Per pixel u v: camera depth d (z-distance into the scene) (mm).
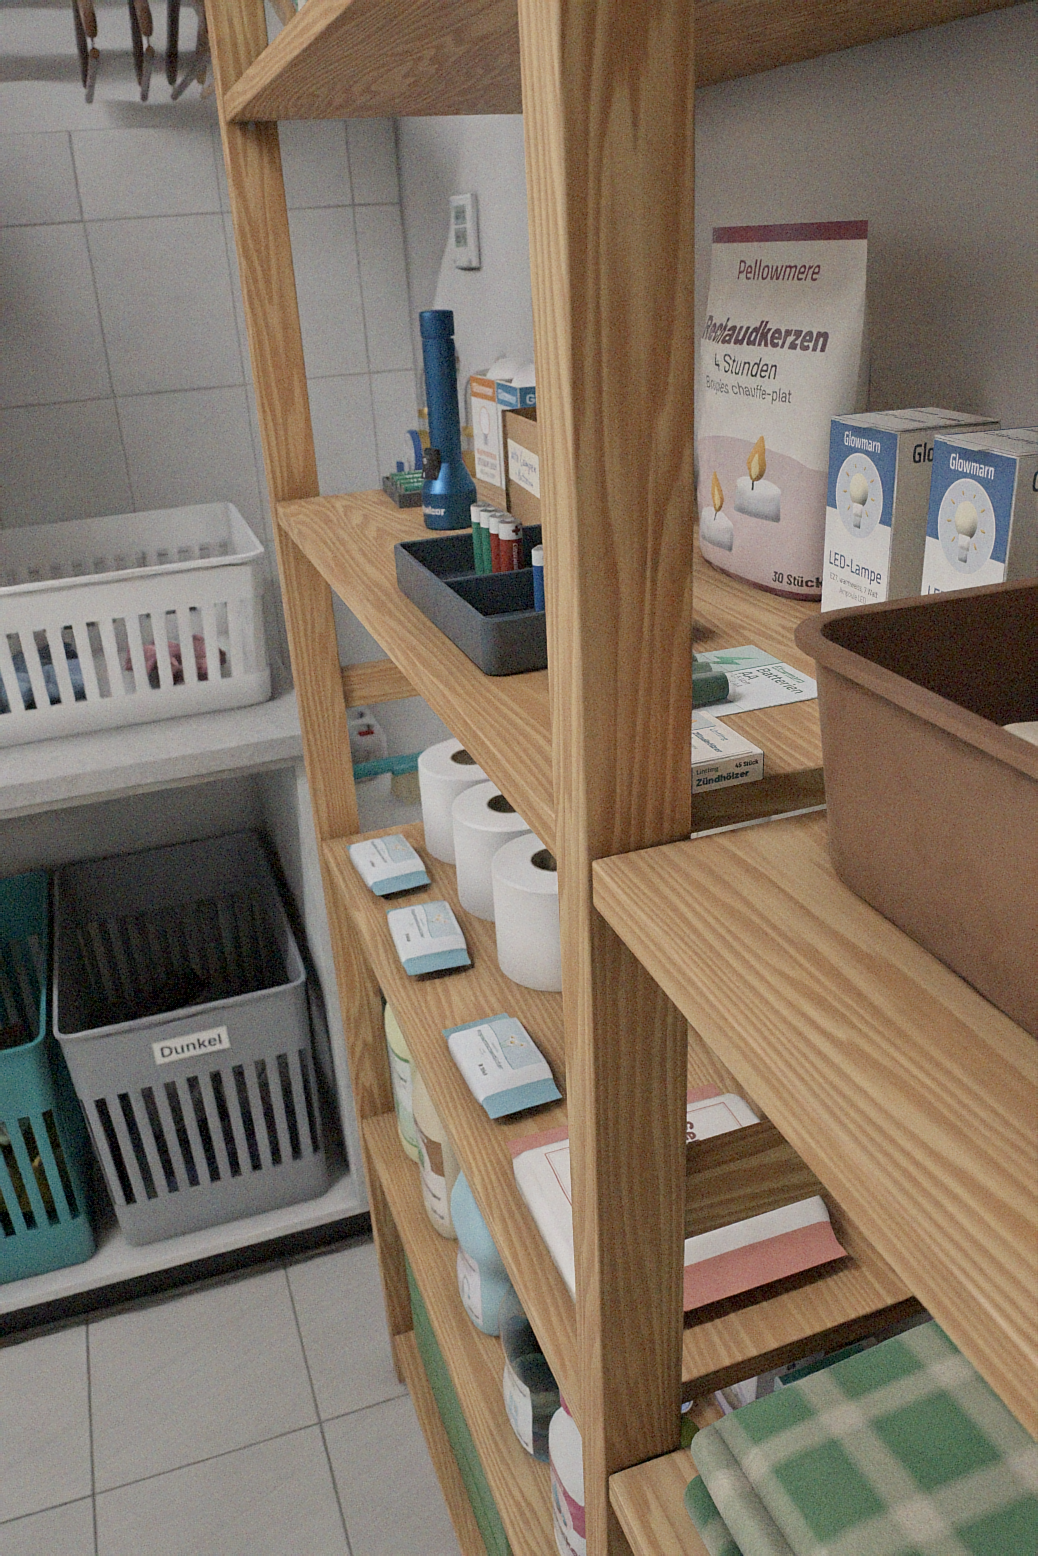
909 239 726
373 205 1785
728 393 726
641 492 387
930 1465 508
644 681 415
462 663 643
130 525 1699
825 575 658
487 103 941
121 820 2014
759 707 561
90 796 1378
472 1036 882
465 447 1712
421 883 1127
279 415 1066
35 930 1956
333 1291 1758
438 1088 869
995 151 643
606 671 408
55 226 1650
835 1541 482
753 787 492
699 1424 1014
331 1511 1440
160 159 1663
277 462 1081
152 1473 1495
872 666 348
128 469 1811
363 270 1816
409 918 1042
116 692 1440
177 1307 1742
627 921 410
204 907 2130
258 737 1411
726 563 764
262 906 2069
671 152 348
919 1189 277
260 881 2047
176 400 1797
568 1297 689
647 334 367
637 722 421
